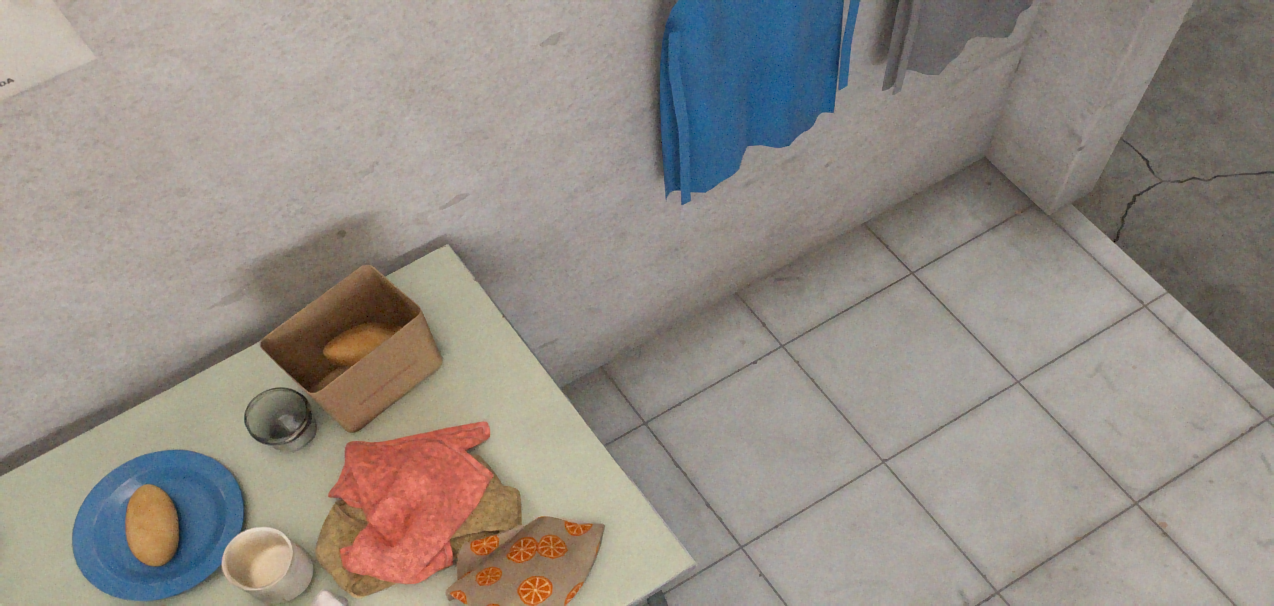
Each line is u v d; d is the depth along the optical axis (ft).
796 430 7.686
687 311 8.017
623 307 7.429
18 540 5.026
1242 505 7.303
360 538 4.808
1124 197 8.415
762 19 5.365
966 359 7.869
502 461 5.089
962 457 7.541
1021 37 7.358
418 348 5.026
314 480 5.090
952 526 7.329
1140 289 8.056
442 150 5.168
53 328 4.750
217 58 4.085
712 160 6.026
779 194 7.319
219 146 4.429
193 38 3.961
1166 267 8.127
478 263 6.083
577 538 4.874
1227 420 7.573
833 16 5.677
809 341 7.990
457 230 5.735
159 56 3.946
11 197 4.094
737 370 7.913
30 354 4.803
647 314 7.708
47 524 5.054
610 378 7.931
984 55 7.284
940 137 7.933
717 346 8.006
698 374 7.913
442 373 5.306
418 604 4.809
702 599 7.188
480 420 5.186
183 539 4.978
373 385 4.971
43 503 5.101
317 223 5.112
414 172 5.188
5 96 3.745
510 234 6.022
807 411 7.746
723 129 5.872
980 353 7.885
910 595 7.138
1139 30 6.536
